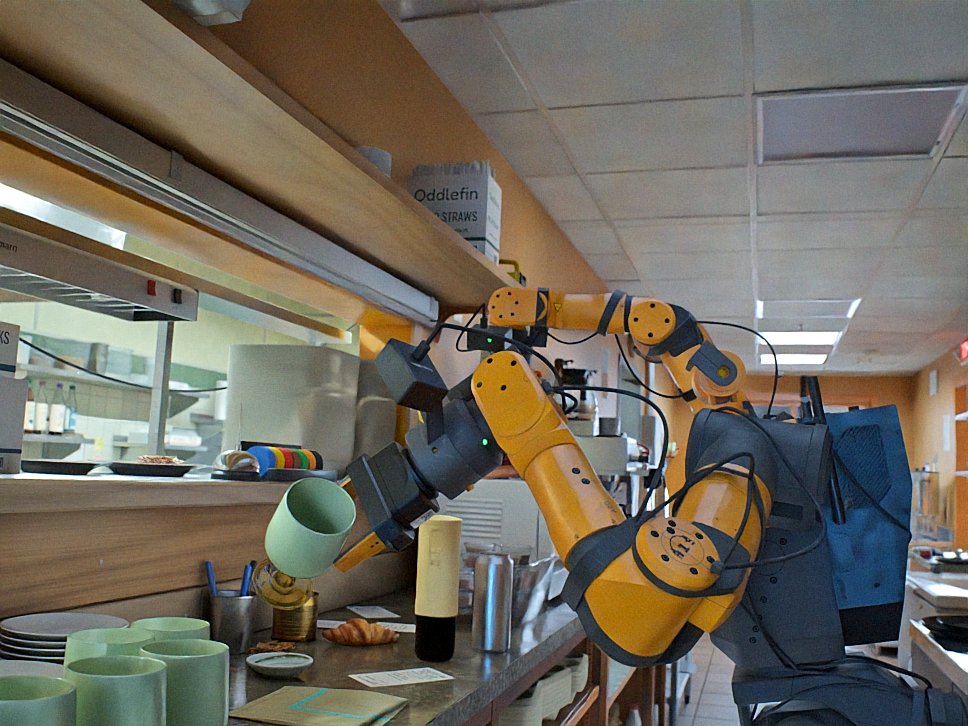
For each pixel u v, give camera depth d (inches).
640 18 84.31
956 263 169.55
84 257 54.50
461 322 107.24
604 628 31.29
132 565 50.72
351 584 78.00
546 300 60.91
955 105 98.51
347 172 54.62
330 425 75.43
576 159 124.42
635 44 89.57
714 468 30.72
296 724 40.94
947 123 103.71
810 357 306.48
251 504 58.46
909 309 215.77
